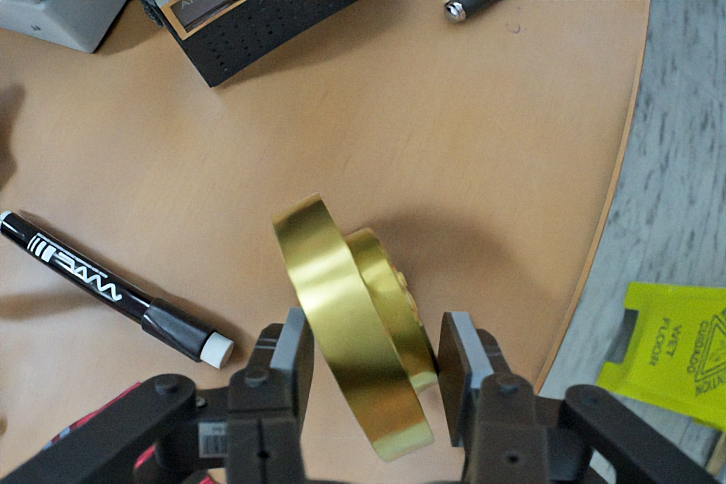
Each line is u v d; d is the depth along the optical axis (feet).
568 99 0.665
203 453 0.316
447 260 0.662
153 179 0.720
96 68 0.755
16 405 0.711
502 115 0.674
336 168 0.692
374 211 0.680
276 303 0.681
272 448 0.237
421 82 0.692
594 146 0.653
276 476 0.217
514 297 0.647
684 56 3.526
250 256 0.692
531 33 0.681
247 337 0.681
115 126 0.737
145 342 0.696
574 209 0.649
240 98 0.718
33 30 0.700
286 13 0.647
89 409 0.695
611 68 0.661
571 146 0.658
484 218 0.662
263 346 0.411
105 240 0.719
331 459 0.651
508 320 0.645
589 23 0.672
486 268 0.655
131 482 0.260
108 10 0.704
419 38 0.699
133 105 0.738
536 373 0.632
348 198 0.686
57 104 0.757
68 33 0.652
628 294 3.369
